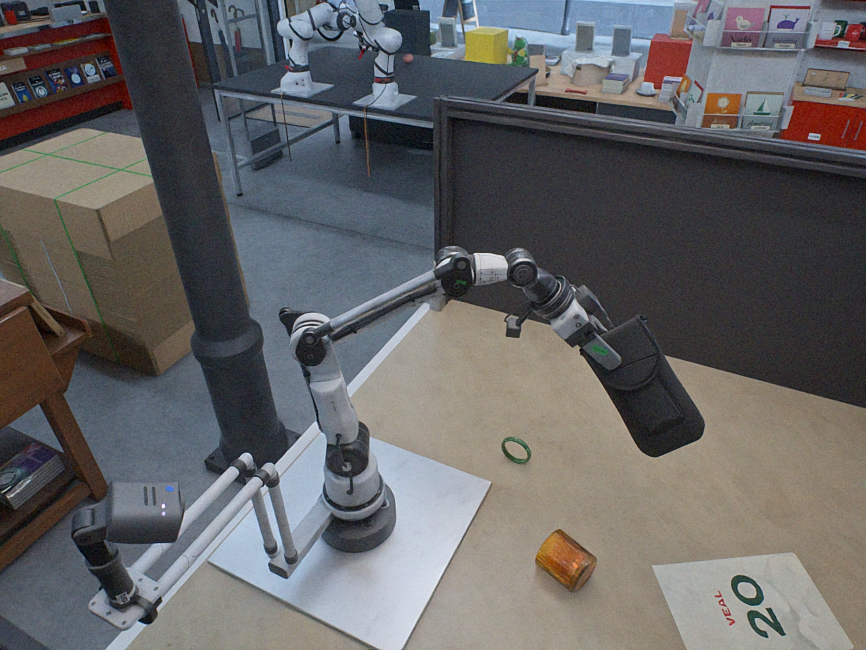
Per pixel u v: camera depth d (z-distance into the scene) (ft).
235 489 7.453
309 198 14.351
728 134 4.272
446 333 5.804
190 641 3.450
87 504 7.282
